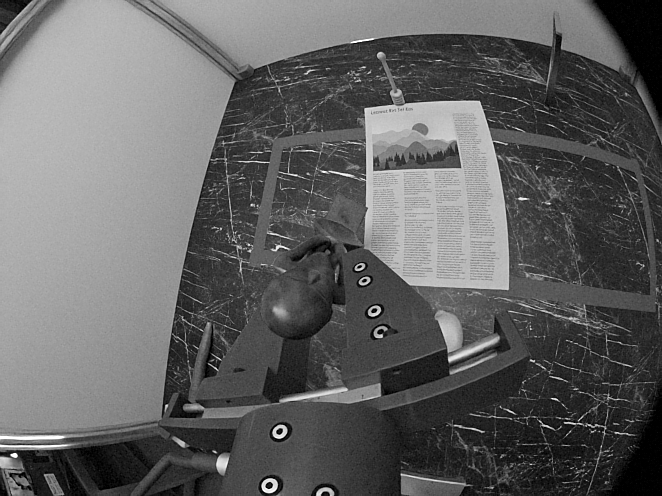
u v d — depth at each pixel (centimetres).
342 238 26.1
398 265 33.9
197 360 47.8
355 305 11.2
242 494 5.1
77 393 38.0
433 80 33.8
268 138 51.8
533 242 22.9
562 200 20.0
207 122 58.6
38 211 32.1
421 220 33.1
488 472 18.7
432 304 30.4
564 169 19.6
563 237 19.8
